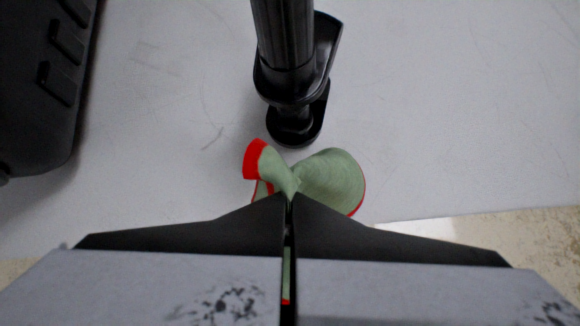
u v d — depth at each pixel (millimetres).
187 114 301
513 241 232
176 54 329
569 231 231
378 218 250
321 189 146
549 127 263
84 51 286
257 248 55
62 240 268
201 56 325
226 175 275
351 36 316
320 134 281
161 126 299
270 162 105
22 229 275
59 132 251
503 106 274
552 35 294
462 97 281
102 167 289
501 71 286
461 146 265
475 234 236
